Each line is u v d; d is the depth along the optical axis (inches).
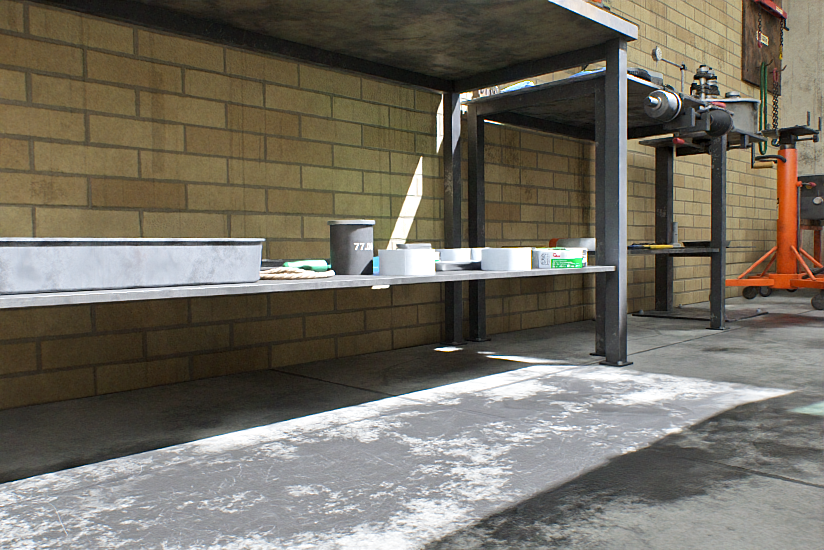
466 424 46.80
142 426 47.37
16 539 28.82
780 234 137.18
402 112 82.07
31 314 53.94
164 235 61.48
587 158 111.88
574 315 110.13
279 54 66.79
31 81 53.58
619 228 68.46
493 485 34.67
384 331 80.77
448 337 85.85
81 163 56.34
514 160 97.96
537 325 102.89
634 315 118.57
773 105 174.63
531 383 60.72
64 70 55.26
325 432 45.20
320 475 36.55
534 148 101.35
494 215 94.99
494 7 58.94
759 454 39.25
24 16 53.13
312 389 59.30
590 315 113.61
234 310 66.64
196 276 39.06
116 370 58.72
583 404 52.33
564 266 63.66
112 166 58.11
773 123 174.93
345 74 75.77
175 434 45.17
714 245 97.90
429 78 81.57
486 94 89.00
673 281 135.61
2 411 52.45
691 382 60.26
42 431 46.37
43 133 54.27
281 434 44.84
